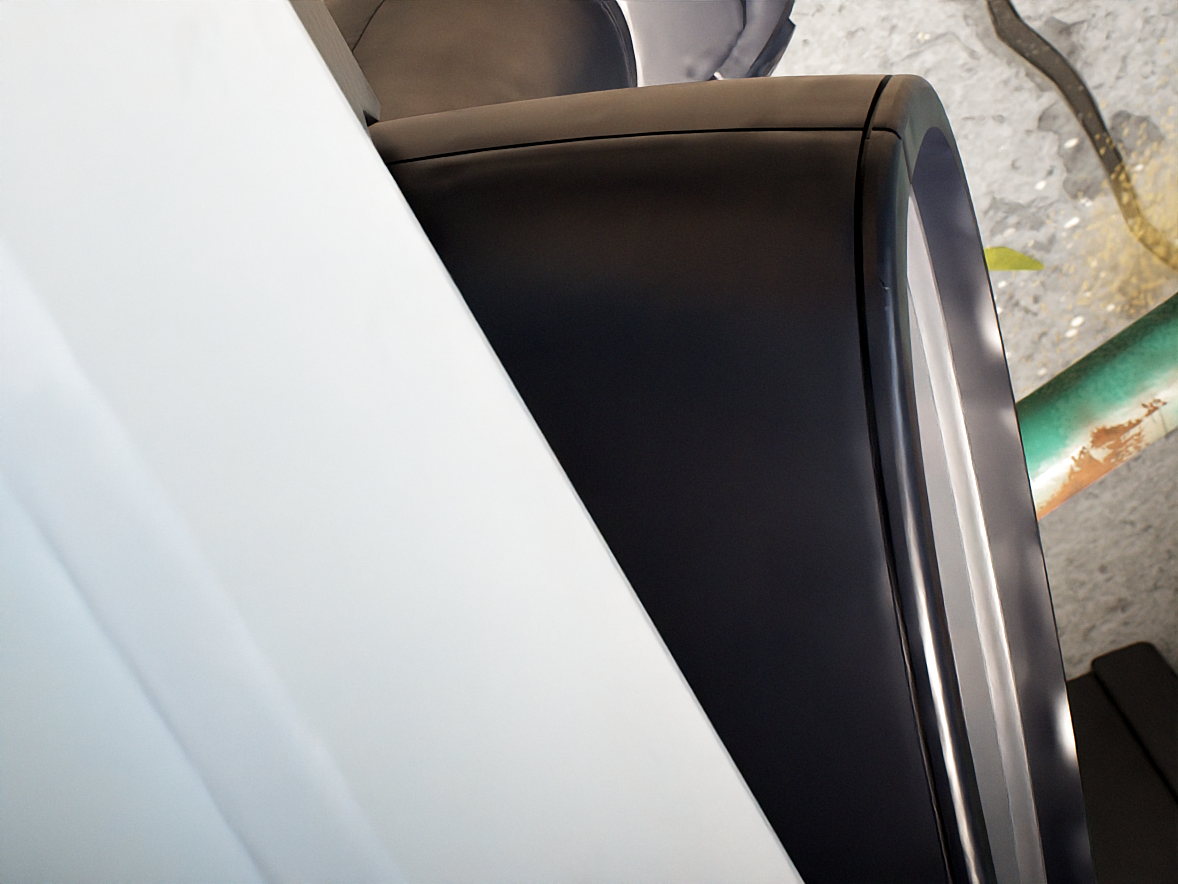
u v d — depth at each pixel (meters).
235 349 0.062
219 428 0.058
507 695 0.069
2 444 0.052
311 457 0.063
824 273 0.112
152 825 0.052
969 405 0.143
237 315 0.063
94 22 0.063
